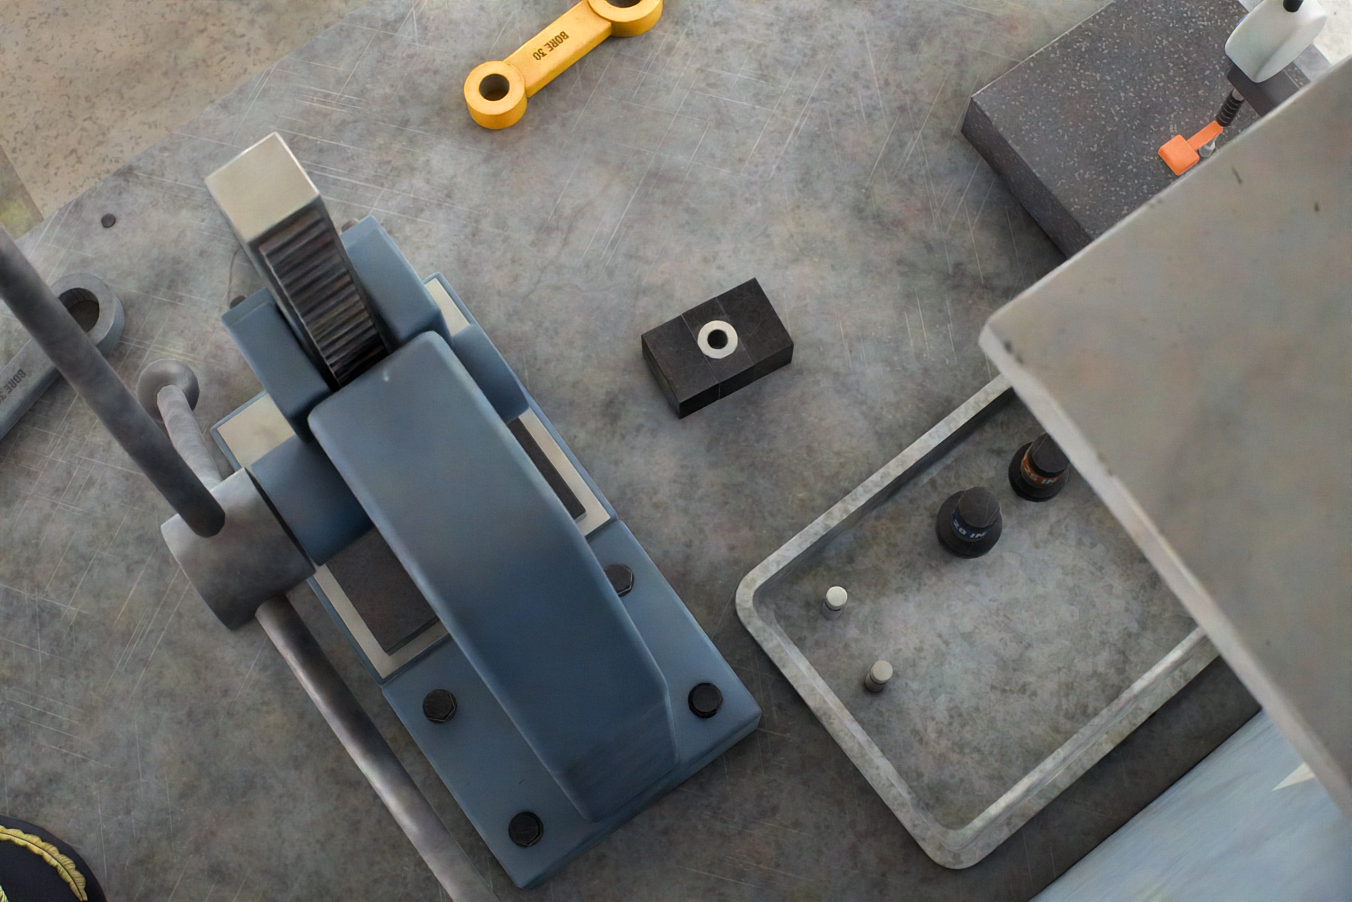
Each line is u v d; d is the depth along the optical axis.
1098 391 0.461
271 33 2.151
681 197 1.149
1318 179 0.478
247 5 2.164
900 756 1.043
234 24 2.156
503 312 1.128
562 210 1.147
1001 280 1.131
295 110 1.171
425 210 1.148
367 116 1.168
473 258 1.139
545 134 1.163
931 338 1.120
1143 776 1.041
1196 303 0.468
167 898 1.026
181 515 0.699
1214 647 1.032
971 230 1.141
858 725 1.048
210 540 0.711
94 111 2.126
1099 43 1.115
